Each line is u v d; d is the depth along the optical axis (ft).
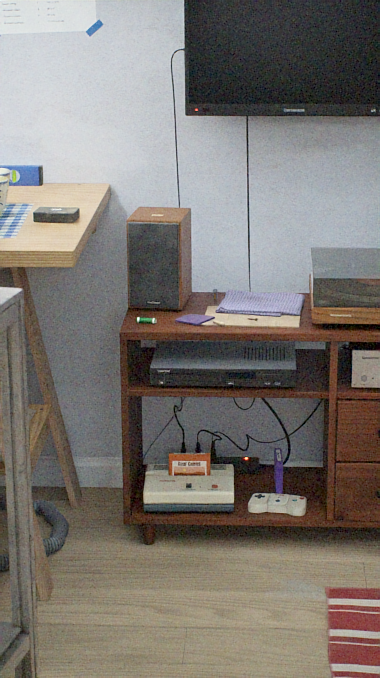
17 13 12.925
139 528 13.212
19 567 10.327
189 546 12.850
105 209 13.383
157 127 13.149
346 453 12.419
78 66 13.034
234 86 12.733
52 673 10.814
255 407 13.839
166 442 13.983
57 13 12.907
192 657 11.025
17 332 9.808
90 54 12.999
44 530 13.180
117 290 13.590
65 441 13.612
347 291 12.244
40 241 11.210
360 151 13.116
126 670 10.850
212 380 12.407
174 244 12.563
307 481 13.444
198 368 12.390
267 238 13.380
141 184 13.301
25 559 10.270
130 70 13.020
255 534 13.075
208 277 13.511
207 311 12.707
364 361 12.271
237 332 12.178
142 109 13.111
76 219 11.861
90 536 13.056
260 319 12.470
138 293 12.734
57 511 13.255
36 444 12.488
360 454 12.415
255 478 13.519
